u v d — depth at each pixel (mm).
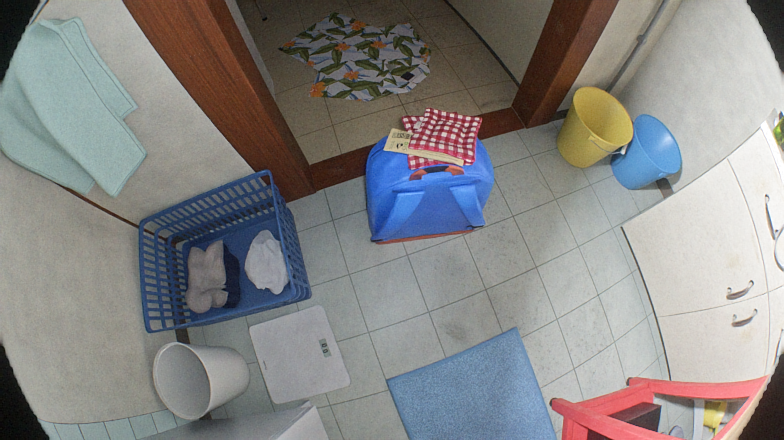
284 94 1257
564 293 914
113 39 294
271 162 811
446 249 987
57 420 176
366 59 1308
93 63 289
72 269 455
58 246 419
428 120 609
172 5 309
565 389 794
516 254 971
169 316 766
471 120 610
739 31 305
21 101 170
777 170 229
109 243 638
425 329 898
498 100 1205
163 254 918
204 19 365
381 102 1212
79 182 432
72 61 239
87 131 343
